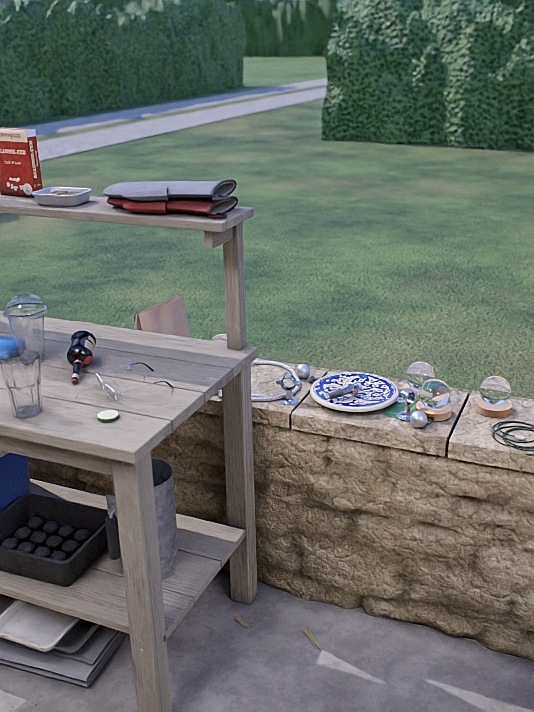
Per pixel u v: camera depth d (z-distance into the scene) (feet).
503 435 6.372
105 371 6.267
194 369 6.266
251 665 6.802
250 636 7.125
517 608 6.642
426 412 6.632
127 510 5.400
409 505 6.713
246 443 6.904
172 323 7.593
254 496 7.248
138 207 6.013
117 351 6.655
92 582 6.520
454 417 6.704
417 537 6.808
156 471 6.650
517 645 6.757
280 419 6.909
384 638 7.066
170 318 7.572
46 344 6.841
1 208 6.540
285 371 7.686
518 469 6.176
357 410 6.704
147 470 5.373
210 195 5.857
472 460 6.301
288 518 7.315
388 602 7.237
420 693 6.479
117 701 6.471
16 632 6.802
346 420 6.697
